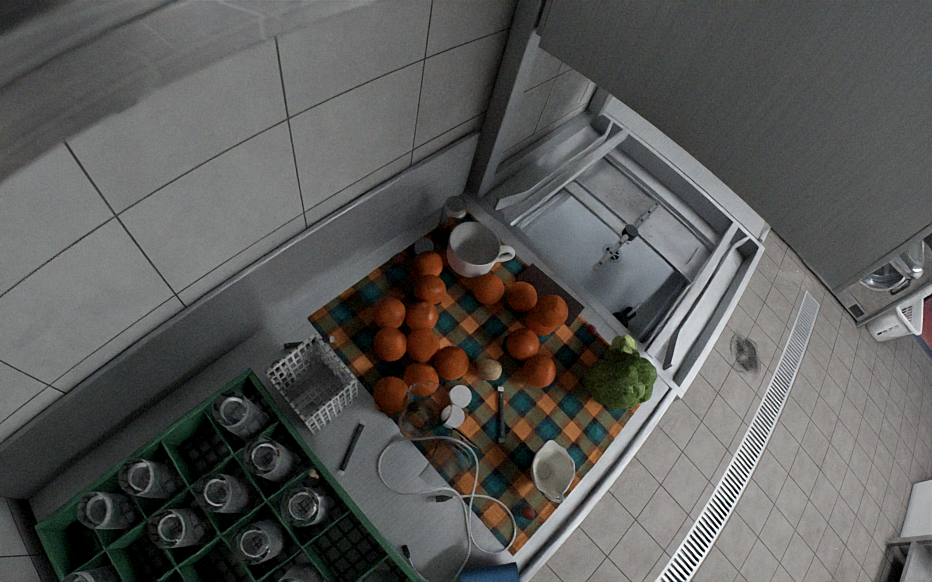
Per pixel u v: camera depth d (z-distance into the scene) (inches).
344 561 26.28
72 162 14.04
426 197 36.97
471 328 34.74
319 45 18.31
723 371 70.39
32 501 25.79
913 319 68.77
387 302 32.76
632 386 28.25
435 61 24.69
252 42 4.37
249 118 18.94
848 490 58.59
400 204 34.69
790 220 18.72
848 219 15.72
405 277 36.62
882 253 14.75
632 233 43.00
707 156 21.19
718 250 40.74
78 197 15.30
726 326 75.11
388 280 36.44
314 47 18.21
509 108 31.90
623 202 47.33
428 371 30.51
